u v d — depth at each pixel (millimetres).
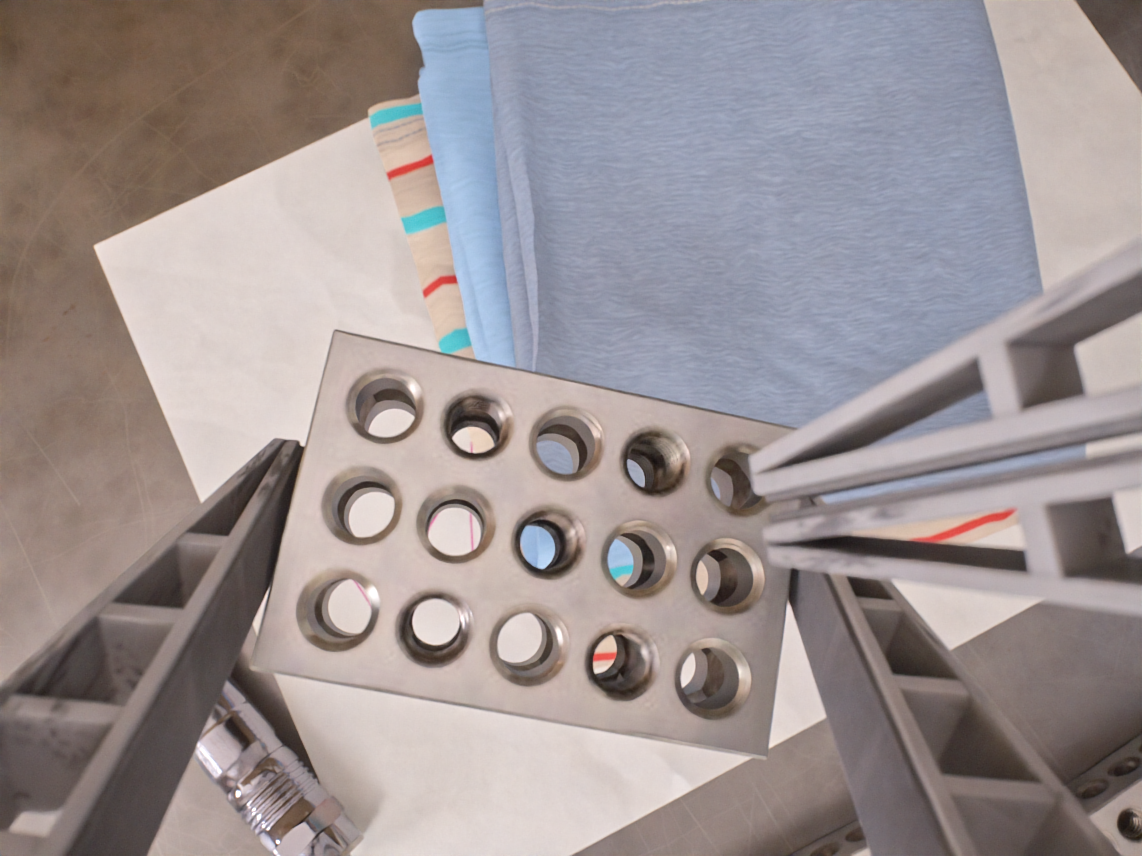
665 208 323
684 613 128
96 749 87
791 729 310
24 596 325
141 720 86
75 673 96
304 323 343
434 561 124
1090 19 364
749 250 321
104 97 366
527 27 346
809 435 87
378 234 350
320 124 361
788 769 308
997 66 326
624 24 351
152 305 346
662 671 126
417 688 121
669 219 322
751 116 330
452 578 124
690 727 125
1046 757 307
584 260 318
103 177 358
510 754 310
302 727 313
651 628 127
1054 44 361
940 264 315
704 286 313
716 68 341
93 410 339
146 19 373
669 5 354
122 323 346
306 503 124
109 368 342
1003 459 79
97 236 353
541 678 124
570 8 353
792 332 316
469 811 306
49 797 90
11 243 353
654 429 133
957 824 85
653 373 301
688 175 325
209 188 356
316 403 126
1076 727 309
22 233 354
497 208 329
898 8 331
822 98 329
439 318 330
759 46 342
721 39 346
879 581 121
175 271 349
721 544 131
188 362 341
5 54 371
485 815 306
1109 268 64
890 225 319
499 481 128
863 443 93
